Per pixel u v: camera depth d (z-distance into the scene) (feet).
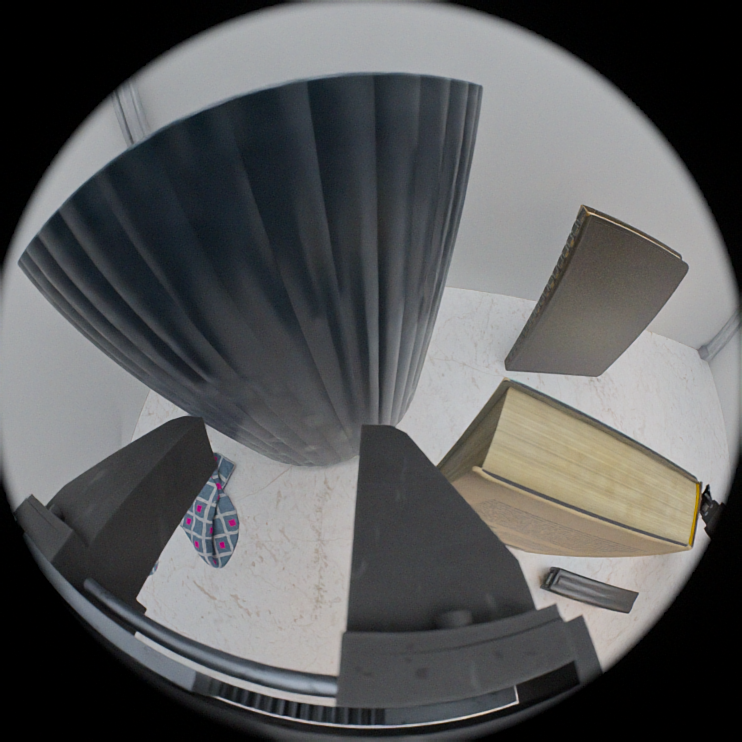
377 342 0.377
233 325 0.230
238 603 0.714
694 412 0.865
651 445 0.854
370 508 0.196
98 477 0.179
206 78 0.475
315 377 0.360
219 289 0.193
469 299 1.347
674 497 0.196
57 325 0.579
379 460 0.253
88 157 0.421
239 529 0.869
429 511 0.191
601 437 0.270
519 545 0.631
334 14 0.291
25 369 0.425
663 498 0.203
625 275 0.564
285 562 0.809
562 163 0.660
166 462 0.237
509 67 0.392
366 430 0.303
